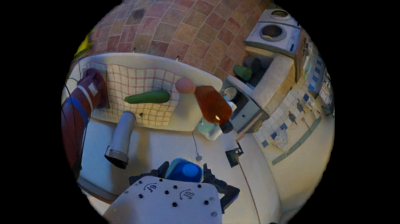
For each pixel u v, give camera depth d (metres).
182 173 0.185
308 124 0.289
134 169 0.260
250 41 0.604
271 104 0.858
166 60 0.203
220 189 0.074
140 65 0.180
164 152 0.422
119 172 0.195
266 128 0.936
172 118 0.402
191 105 0.373
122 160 0.155
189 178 0.175
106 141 0.240
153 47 0.619
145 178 0.065
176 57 0.821
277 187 0.426
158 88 0.264
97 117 0.206
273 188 0.418
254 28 0.470
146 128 0.470
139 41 0.476
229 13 0.351
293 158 0.412
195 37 0.662
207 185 0.068
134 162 0.286
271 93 0.544
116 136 0.177
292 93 0.535
